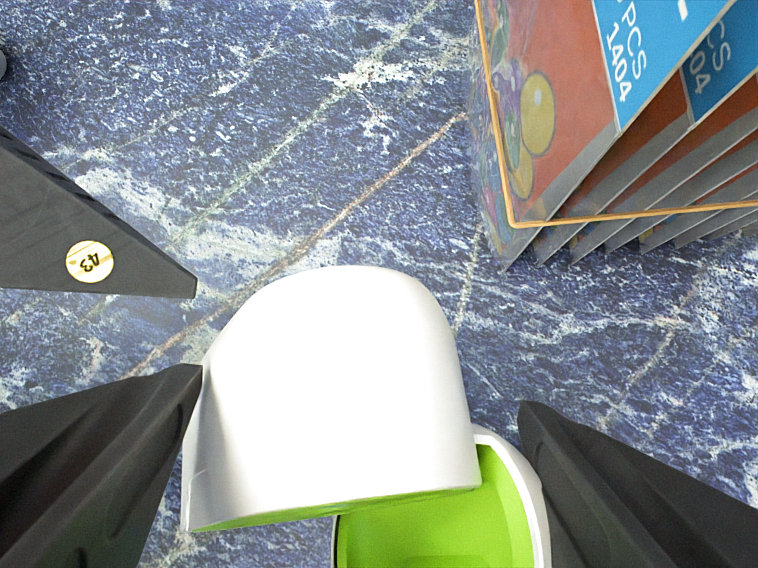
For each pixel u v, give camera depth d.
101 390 0.087
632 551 0.065
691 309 0.258
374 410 0.083
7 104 0.293
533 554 0.087
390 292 0.095
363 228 0.272
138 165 0.283
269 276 0.269
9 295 0.272
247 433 0.086
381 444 0.081
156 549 0.245
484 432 0.103
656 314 0.258
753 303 0.258
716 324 0.256
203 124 0.287
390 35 0.293
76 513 0.057
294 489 0.079
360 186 0.277
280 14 0.298
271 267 0.270
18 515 0.063
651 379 0.253
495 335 0.259
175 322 0.266
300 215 0.275
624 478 0.086
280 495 0.079
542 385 0.254
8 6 0.305
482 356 0.257
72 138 0.288
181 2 0.302
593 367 0.255
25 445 0.069
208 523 0.098
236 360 0.094
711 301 0.259
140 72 0.294
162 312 0.267
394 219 0.272
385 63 0.290
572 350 0.256
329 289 0.093
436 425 0.087
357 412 0.083
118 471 0.067
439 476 0.083
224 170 0.281
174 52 0.296
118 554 0.071
